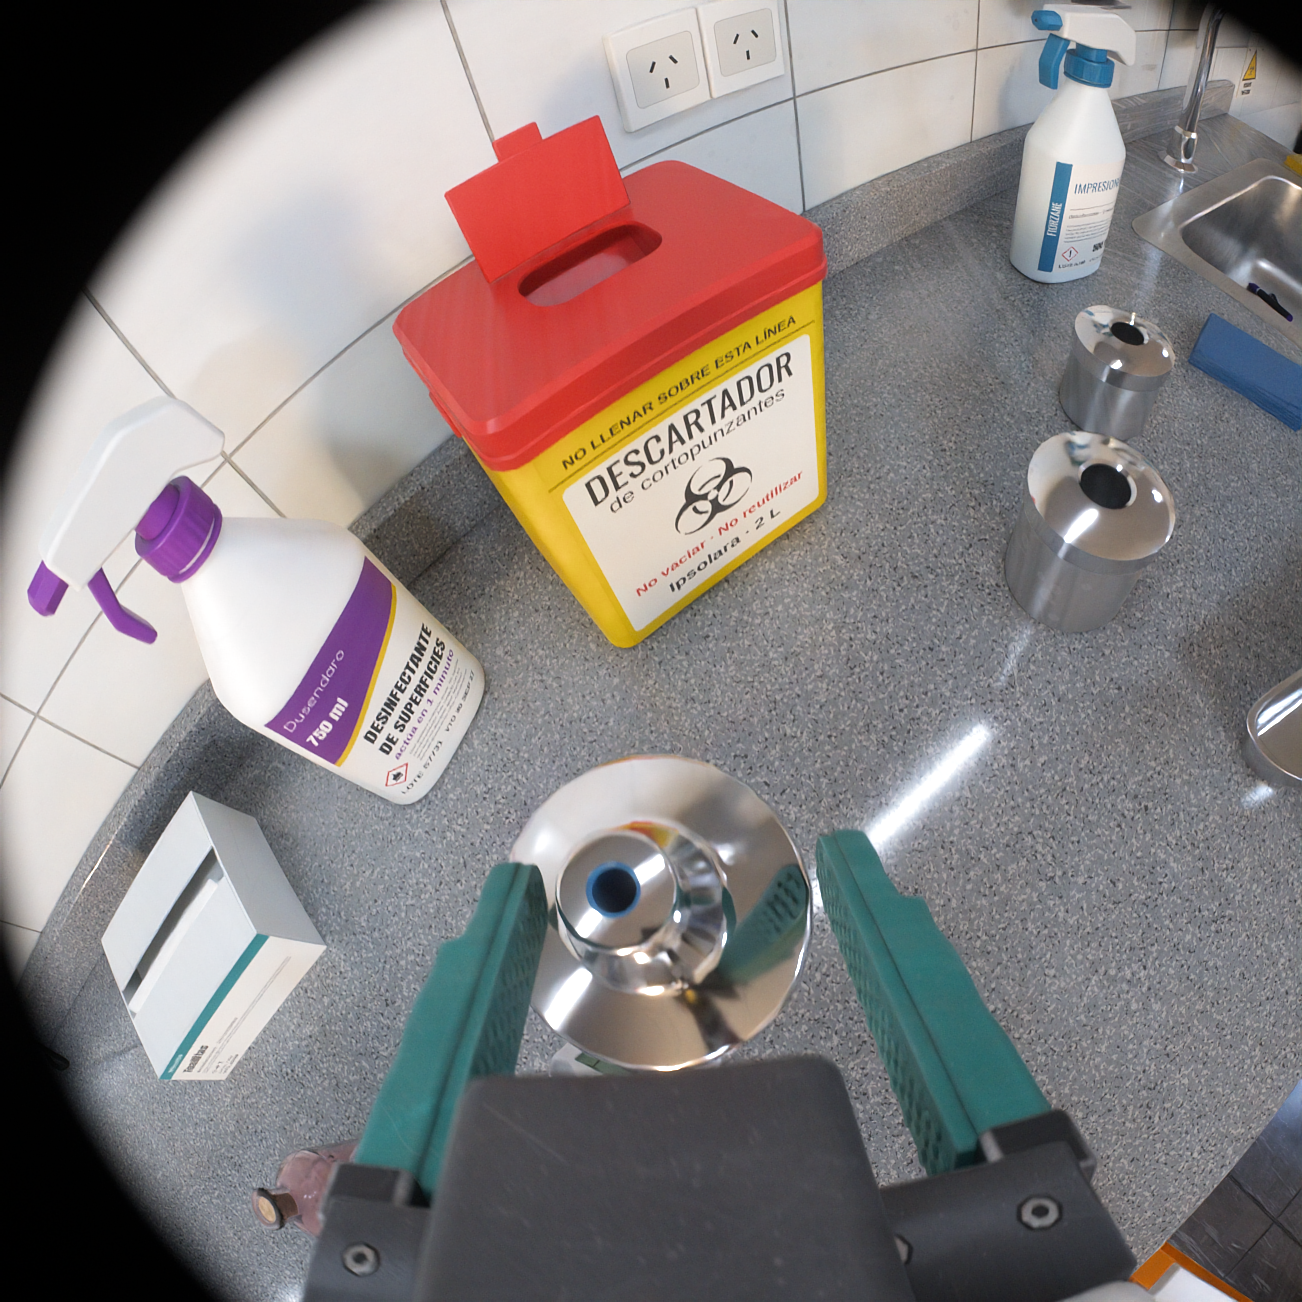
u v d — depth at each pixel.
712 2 0.254
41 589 0.137
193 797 0.323
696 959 0.162
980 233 0.516
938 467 0.429
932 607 0.397
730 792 0.184
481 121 0.249
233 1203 0.293
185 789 0.366
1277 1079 0.292
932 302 0.484
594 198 0.252
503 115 0.254
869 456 0.435
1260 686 0.367
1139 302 0.480
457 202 0.216
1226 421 0.434
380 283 0.285
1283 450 0.423
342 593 0.264
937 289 0.489
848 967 0.140
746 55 0.299
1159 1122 0.294
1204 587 0.391
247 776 0.396
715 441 0.311
